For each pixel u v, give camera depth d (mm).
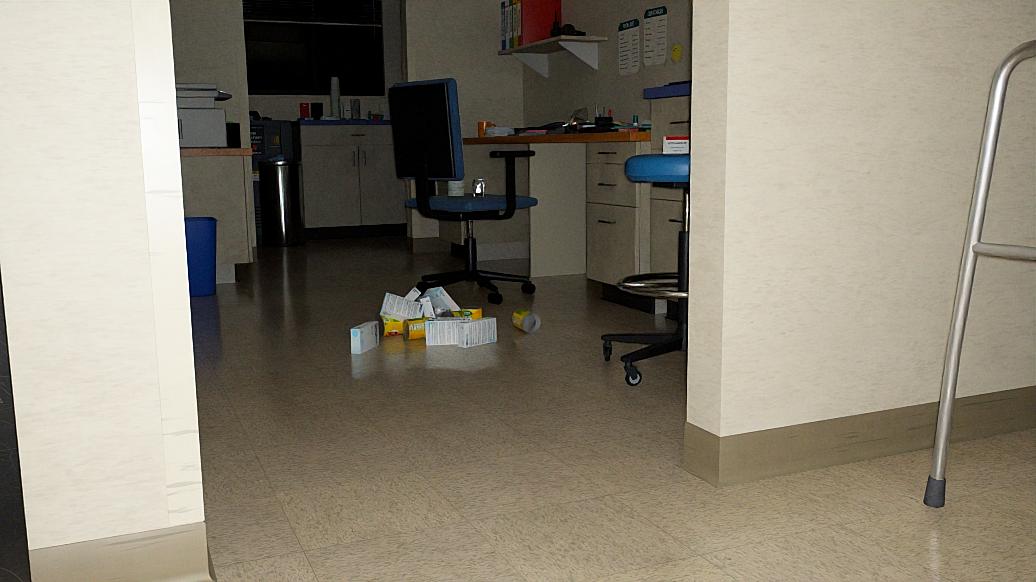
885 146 1953
